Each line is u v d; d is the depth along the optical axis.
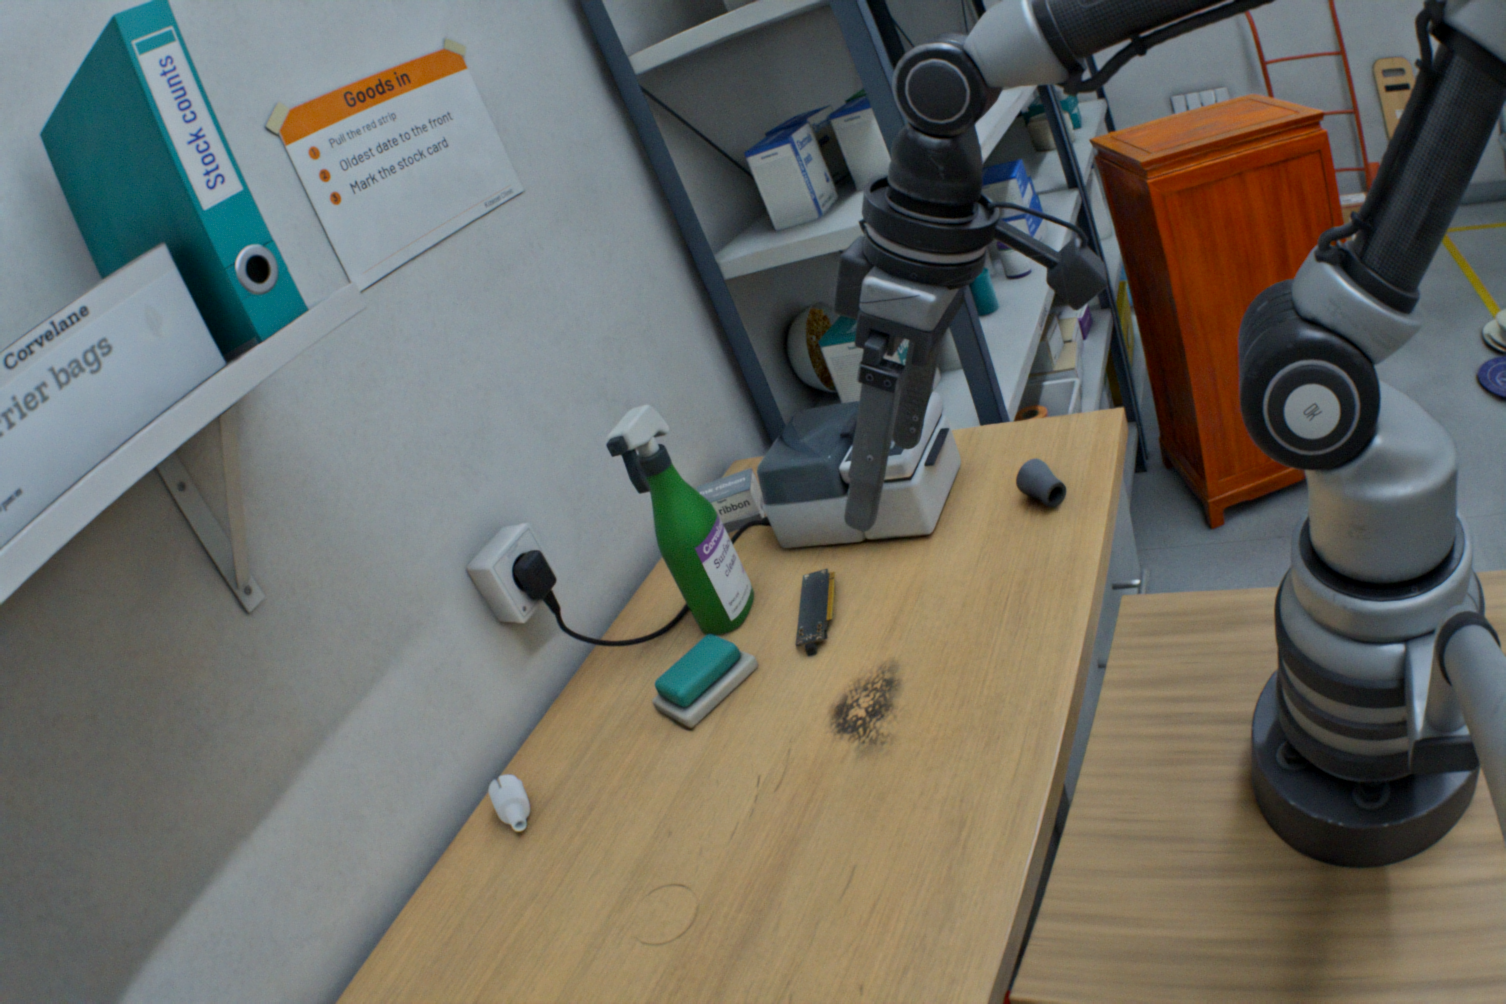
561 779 0.902
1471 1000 0.328
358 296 0.620
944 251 0.424
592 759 0.912
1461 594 0.373
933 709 0.787
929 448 1.026
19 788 0.514
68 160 0.541
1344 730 0.423
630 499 1.204
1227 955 0.445
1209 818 0.534
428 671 0.902
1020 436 1.118
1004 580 0.897
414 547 0.904
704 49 1.454
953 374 1.490
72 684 0.573
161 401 0.511
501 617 0.984
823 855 0.695
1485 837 0.402
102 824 0.574
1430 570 0.378
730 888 0.700
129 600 0.630
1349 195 3.038
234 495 0.639
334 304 0.601
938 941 0.583
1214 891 0.487
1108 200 2.113
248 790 0.704
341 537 0.828
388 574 0.872
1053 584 0.860
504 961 0.709
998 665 0.799
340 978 0.745
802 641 0.925
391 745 0.849
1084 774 0.617
